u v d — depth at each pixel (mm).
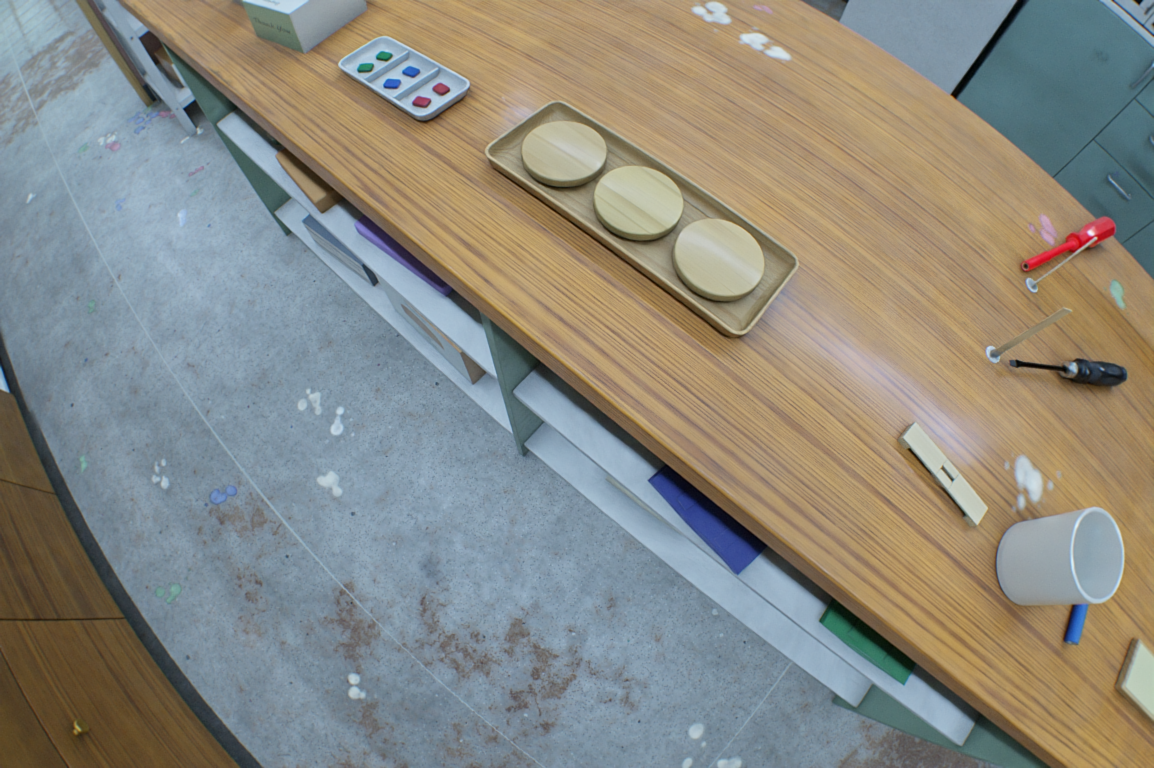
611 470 819
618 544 1255
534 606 1187
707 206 485
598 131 508
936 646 357
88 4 1201
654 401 420
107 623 894
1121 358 480
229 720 1002
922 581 377
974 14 1465
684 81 564
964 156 571
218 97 1001
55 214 1504
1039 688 341
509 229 470
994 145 590
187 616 1085
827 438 418
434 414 1340
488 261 456
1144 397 463
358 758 1011
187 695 1008
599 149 484
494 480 1291
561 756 1058
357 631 1129
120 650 865
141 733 719
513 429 1081
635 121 532
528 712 1093
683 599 1214
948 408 436
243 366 1346
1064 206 565
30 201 1525
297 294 1438
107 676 763
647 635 1178
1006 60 1529
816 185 519
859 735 1095
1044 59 1408
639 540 1146
